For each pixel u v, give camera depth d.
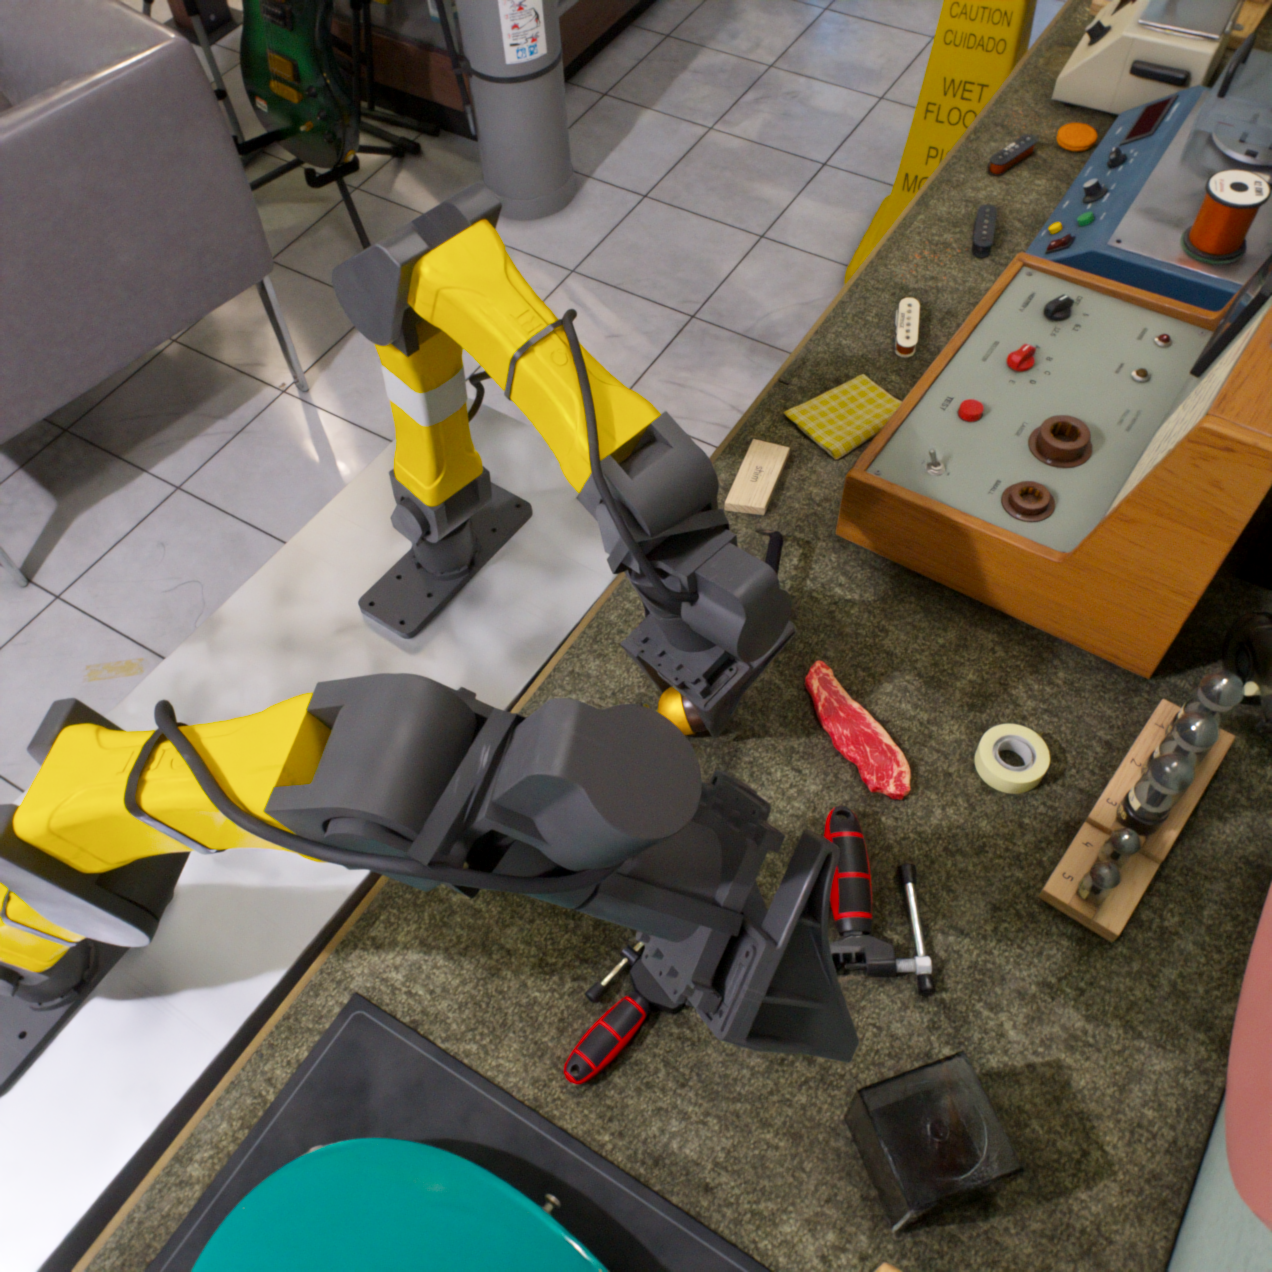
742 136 2.852
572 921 0.916
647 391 2.375
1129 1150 0.810
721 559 0.795
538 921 0.917
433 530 1.071
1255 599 1.062
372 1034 0.869
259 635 1.150
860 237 2.621
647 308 2.517
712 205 2.707
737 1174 0.810
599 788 0.454
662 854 0.532
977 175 1.427
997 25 2.060
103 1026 0.940
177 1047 0.928
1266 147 1.256
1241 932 0.892
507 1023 0.873
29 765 1.938
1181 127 1.306
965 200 1.401
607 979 0.877
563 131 2.593
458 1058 0.860
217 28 3.201
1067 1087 0.834
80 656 2.058
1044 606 1.018
